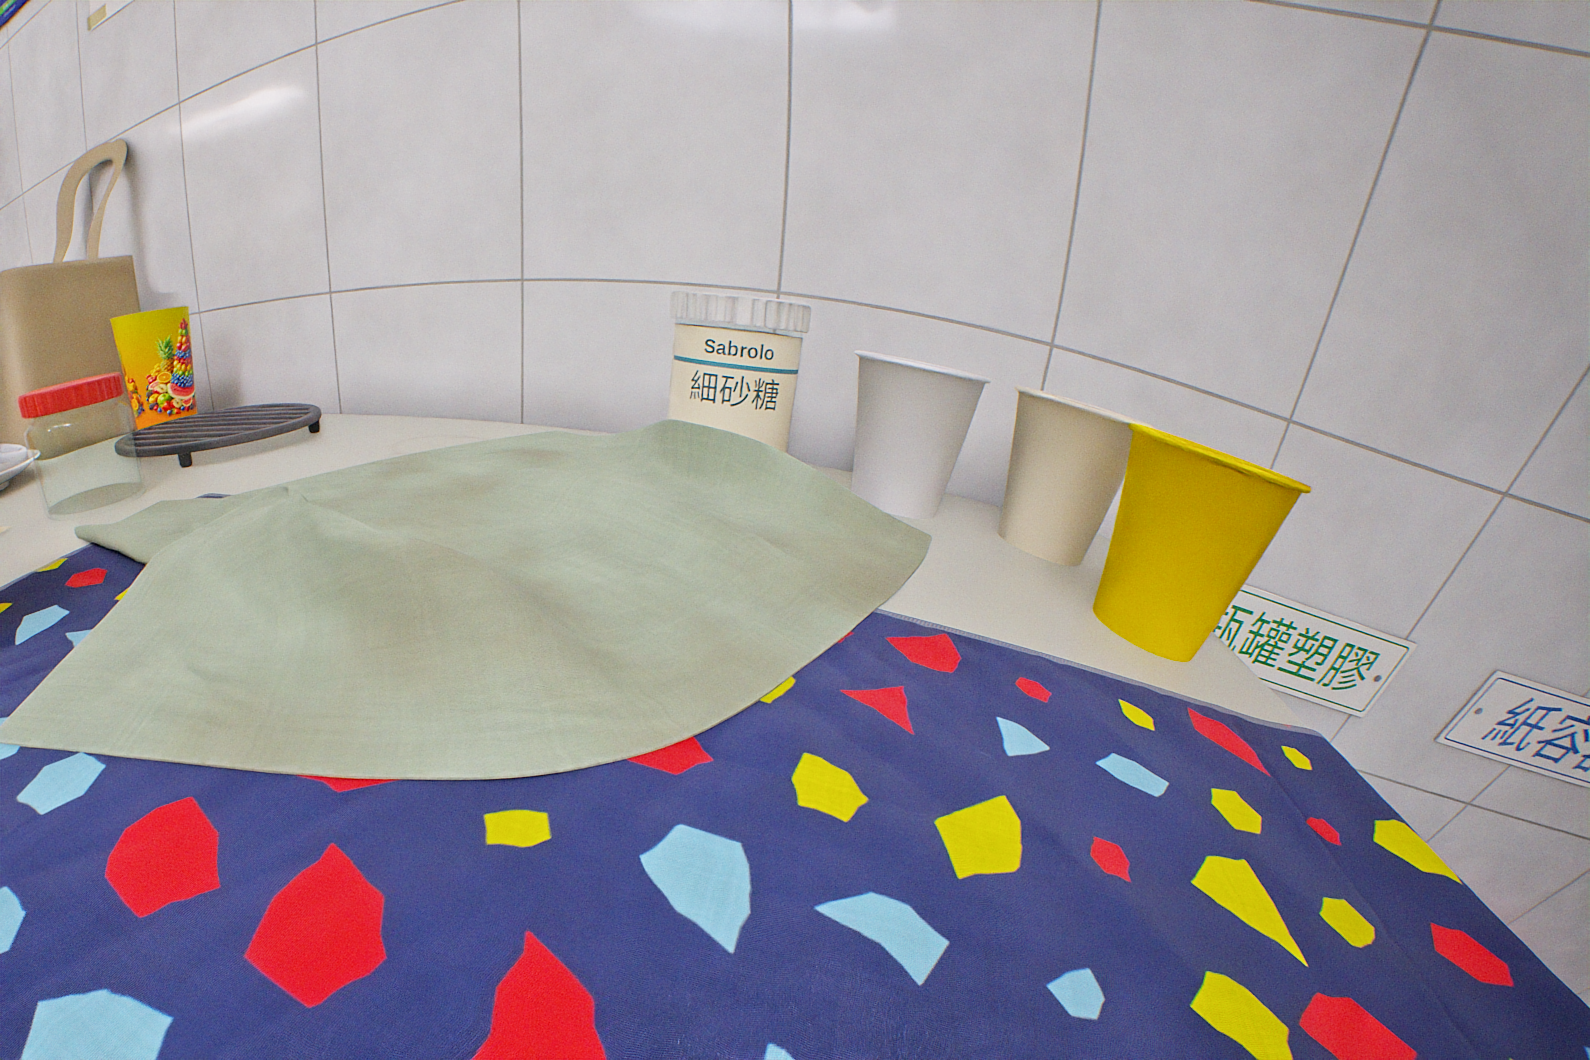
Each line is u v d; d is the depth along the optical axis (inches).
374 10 13.67
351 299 20.17
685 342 11.84
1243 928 2.85
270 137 17.72
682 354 12.06
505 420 20.13
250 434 16.32
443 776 5.28
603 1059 3.18
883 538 10.39
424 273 18.49
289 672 6.69
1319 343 6.64
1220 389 8.74
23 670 6.99
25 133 22.02
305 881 4.37
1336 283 5.83
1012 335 11.46
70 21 17.29
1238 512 4.98
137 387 20.40
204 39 16.10
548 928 4.01
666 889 4.23
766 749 5.47
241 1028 3.34
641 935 3.91
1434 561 6.36
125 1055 3.09
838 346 14.09
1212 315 8.09
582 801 5.04
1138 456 6.40
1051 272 10.08
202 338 24.19
